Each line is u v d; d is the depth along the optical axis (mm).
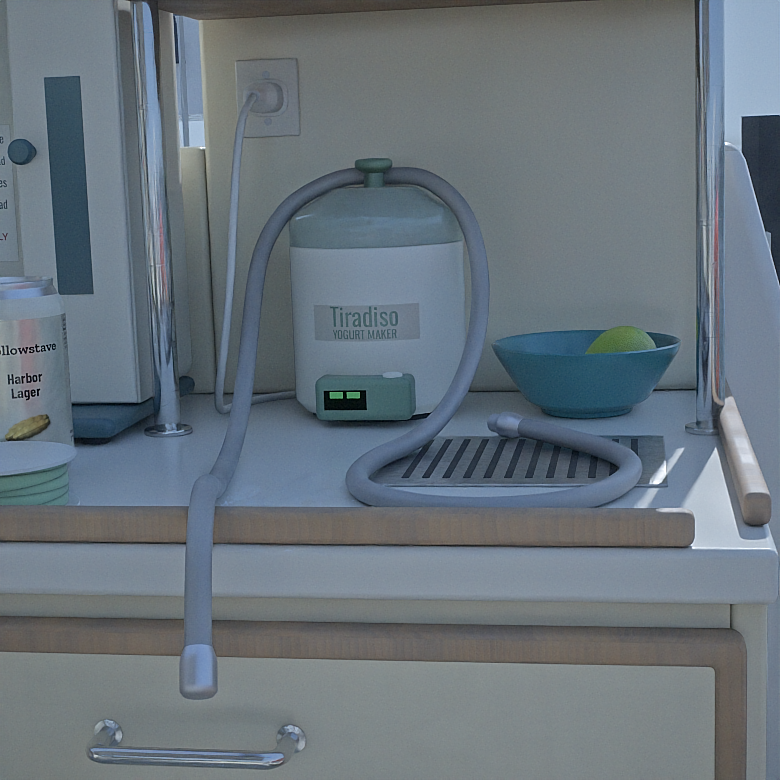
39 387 889
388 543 738
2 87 1103
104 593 766
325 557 743
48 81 1035
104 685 768
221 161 1196
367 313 1053
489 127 1158
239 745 761
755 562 709
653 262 1154
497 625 742
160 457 978
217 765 730
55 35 1030
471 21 1147
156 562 758
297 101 1175
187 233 1210
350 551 741
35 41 1033
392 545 741
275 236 1100
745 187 1181
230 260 1078
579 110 1145
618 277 1160
